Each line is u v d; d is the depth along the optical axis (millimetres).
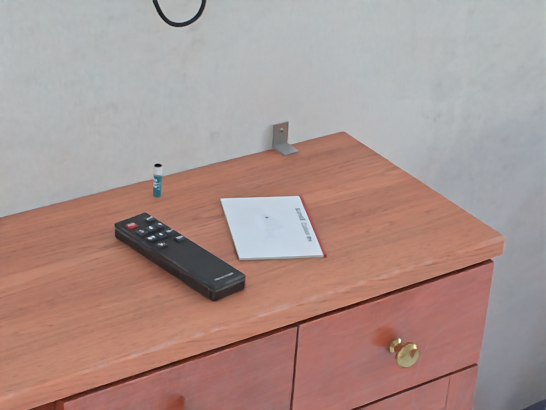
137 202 1982
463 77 2309
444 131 2336
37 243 1876
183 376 1744
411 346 1910
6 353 1671
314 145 2158
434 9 2213
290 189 2040
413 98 2267
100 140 1971
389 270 1878
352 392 1929
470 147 2386
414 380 1990
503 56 2340
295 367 1849
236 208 1977
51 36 1861
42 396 1636
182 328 1737
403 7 2176
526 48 2362
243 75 2061
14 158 1907
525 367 2723
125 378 1705
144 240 1858
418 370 1986
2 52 1831
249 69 2062
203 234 1922
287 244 1907
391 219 1989
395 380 1968
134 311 1760
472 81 2324
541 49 2383
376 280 1864
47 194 1959
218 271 1808
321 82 2148
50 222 1922
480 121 2374
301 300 1807
